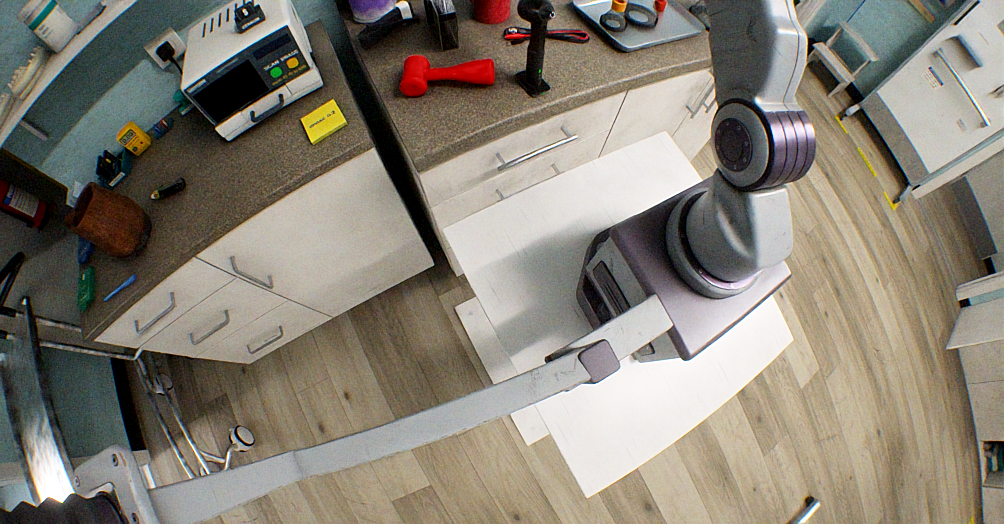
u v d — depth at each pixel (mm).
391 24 625
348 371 1358
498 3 615
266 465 191
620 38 663
